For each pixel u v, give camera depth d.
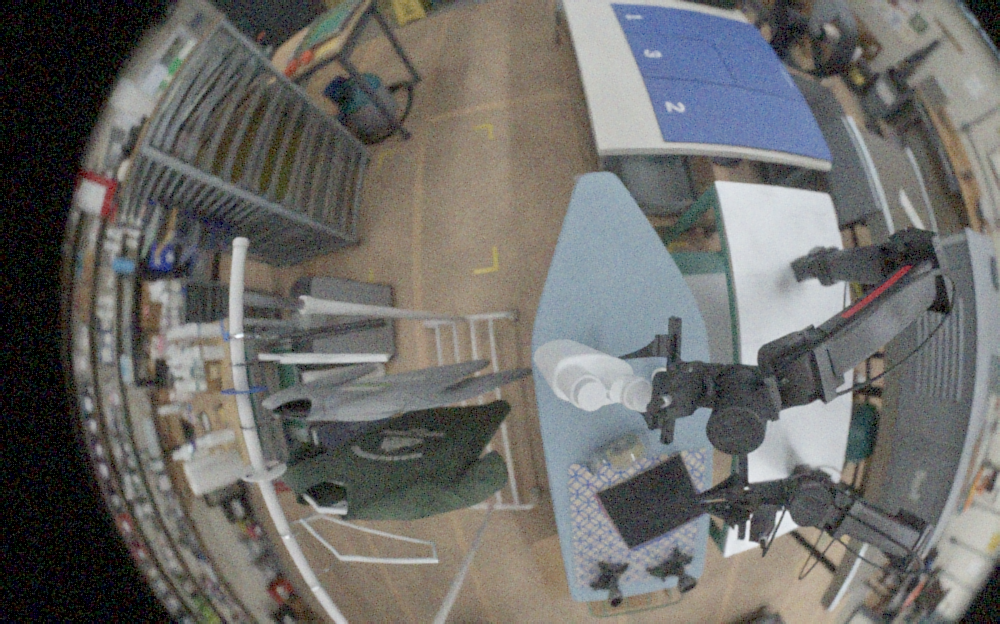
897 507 0.384
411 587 1.356
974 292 0.210
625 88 0.593
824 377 0.204
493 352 1.279
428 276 1.494
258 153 0.658
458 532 1.391
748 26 0.594
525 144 1.530
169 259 0.863
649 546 0.536
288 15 0.971
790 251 0.550
